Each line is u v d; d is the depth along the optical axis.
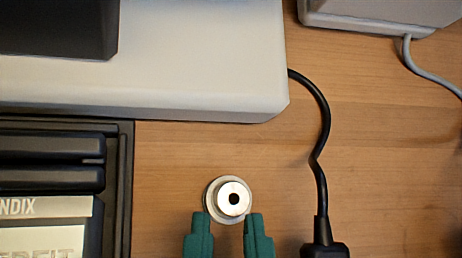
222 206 0.270
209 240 0.218
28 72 0.233
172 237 0.280
